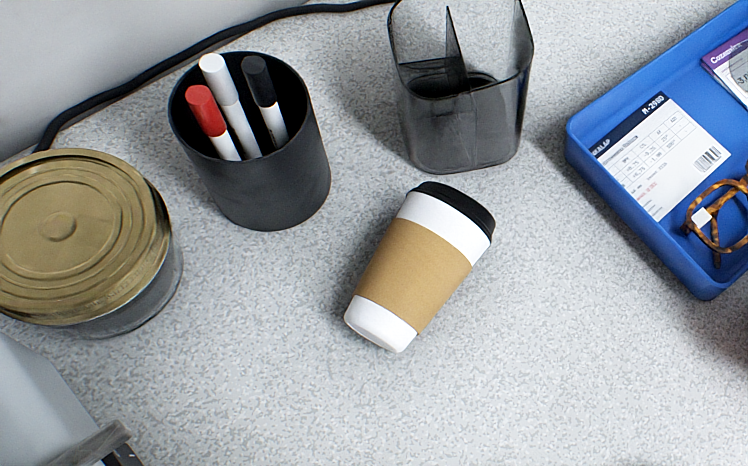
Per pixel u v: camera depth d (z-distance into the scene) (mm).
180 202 554
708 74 680
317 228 565
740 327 596
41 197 458
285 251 554
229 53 495
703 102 667
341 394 523
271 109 490
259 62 457
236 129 506
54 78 535
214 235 549
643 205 617
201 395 507
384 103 614
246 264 545
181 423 498
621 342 574
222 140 478
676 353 578
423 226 513
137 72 582
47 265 444
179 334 519
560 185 615
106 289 444
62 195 461
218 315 528
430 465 516
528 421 539
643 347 575
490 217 540
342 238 565
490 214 540
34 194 458
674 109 658
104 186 467
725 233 621
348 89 613
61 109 558
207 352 518
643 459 543
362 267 560
